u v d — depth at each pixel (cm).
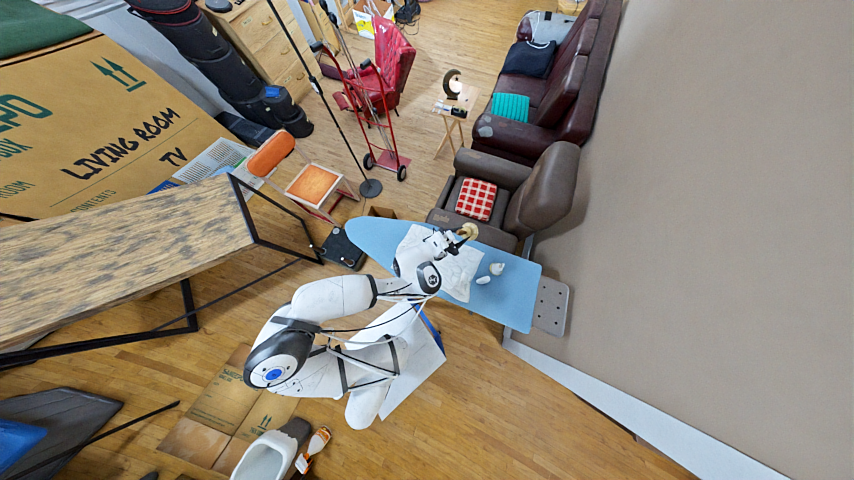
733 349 52.6
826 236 49.3
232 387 152.6
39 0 160.1
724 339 54.2
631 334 72.6
